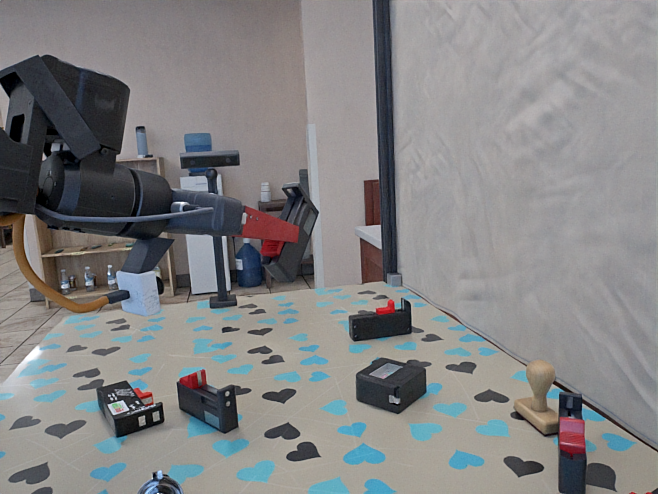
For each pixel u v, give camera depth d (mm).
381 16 1161
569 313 667
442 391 696
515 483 501
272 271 568
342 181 3438
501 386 701
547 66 658
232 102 4463
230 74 4423
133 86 4291
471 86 844
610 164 576
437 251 1032
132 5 4193
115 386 708
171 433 627
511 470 521
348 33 3292
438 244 1025
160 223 426
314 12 3231
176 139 4423
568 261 659
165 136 4402
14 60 4093
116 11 4177
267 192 4496
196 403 652
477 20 807
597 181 597
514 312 780
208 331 989
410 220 1162
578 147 621
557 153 657
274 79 4500
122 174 400
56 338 997
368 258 2347
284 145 4608
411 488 502
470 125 859
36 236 4033
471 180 873
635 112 535
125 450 595
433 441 579
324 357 833
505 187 778
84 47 4174
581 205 626
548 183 678
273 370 794
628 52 537
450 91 927
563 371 691
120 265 4480
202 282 4303
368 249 2326
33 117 348
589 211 614
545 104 668
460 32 873
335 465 545
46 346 955
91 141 371
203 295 4308
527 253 737
